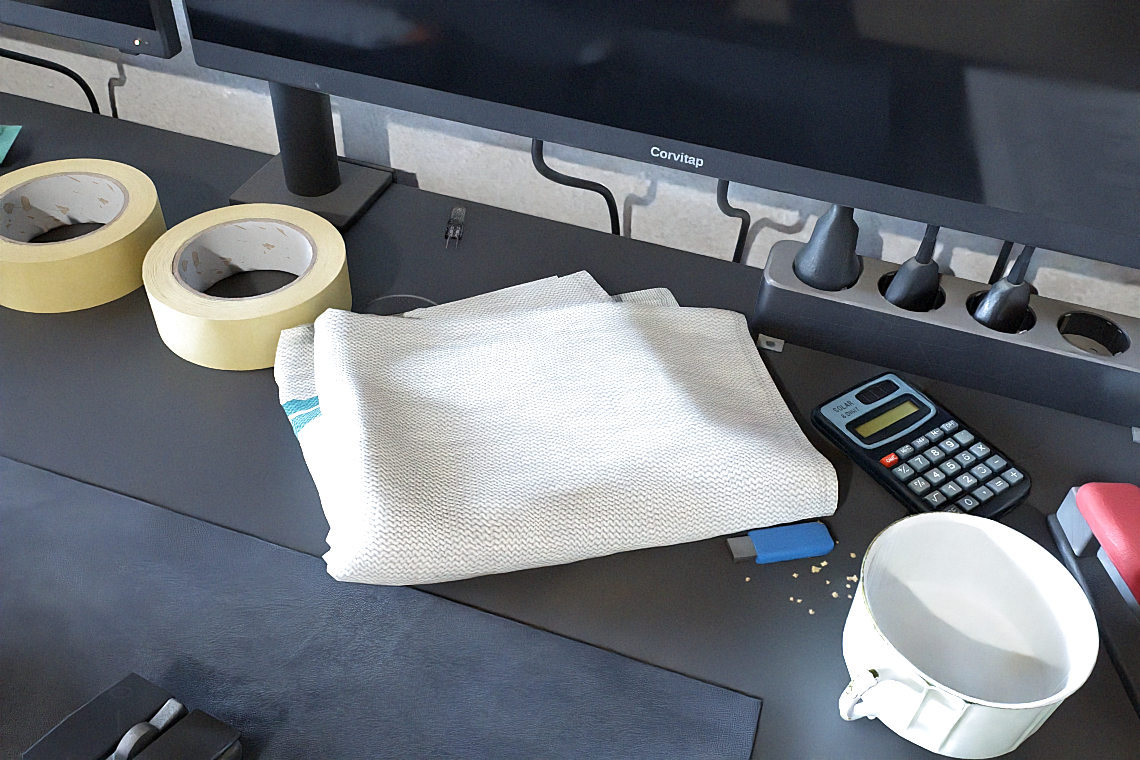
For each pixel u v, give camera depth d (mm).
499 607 464
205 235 606
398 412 504
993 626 461
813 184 464
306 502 504
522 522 461
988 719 387
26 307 598
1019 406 584
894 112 430
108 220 669
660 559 489
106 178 644
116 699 392
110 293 609
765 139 457
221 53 526
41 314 600
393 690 427
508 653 443
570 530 467
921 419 557
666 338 572
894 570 462
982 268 654
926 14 400
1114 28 381
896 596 470
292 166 679
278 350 559
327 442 485
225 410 549
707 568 486
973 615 466
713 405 529
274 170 717
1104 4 377
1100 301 642
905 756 420
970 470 529
